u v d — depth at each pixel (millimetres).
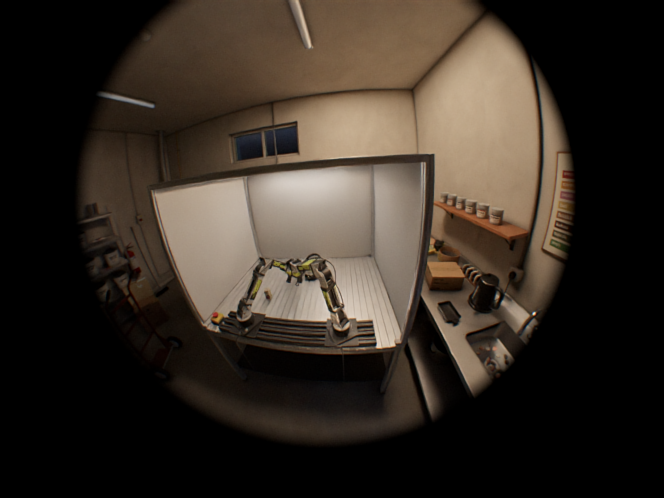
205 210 1015
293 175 1510
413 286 585
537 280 453
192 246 863
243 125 2196
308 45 984
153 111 1409
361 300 1027
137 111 1247
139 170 1887
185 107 1617
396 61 1260
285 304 1040
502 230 642
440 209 1566
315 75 1523
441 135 1414
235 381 912
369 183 1464
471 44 706
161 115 1585
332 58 1240
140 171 1906
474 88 839
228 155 2315
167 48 668
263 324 819
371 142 2060
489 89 708
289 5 635
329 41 1008
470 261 1061
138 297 1276
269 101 2043
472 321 617
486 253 889
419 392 742
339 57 1229
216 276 1033
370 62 1306
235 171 532
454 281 879
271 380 973
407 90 1855
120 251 1465
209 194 1065
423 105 1658
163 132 2148
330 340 682
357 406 739
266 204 1592
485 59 648
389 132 2005
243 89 1587
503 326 519
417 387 788
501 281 711
